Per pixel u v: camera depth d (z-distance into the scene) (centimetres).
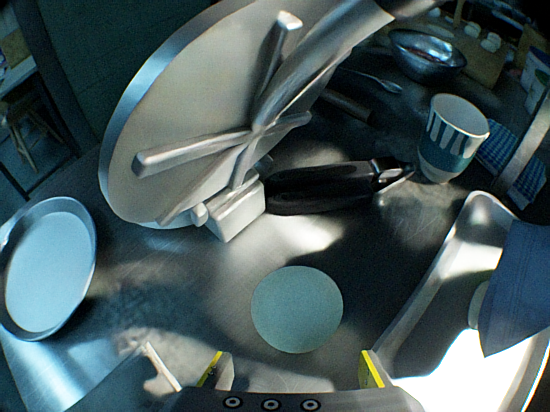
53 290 27.7
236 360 23.9
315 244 30.1
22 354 22.8
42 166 168.3
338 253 29.4
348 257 29.0
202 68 9.7
